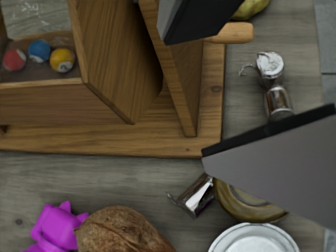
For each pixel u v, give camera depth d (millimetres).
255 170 51
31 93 331
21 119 420
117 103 350
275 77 509
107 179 583
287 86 551
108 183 580
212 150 72
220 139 536
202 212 493
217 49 582
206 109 554
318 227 472
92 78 299
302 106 534
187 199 485
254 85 566
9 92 333
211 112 550
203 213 524
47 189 608
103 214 463
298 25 579
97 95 323
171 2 66
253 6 571
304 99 537
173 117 564
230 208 436
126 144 571
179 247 517
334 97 1274
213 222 516
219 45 584
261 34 592
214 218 518
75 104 351
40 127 629
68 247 519
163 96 581
